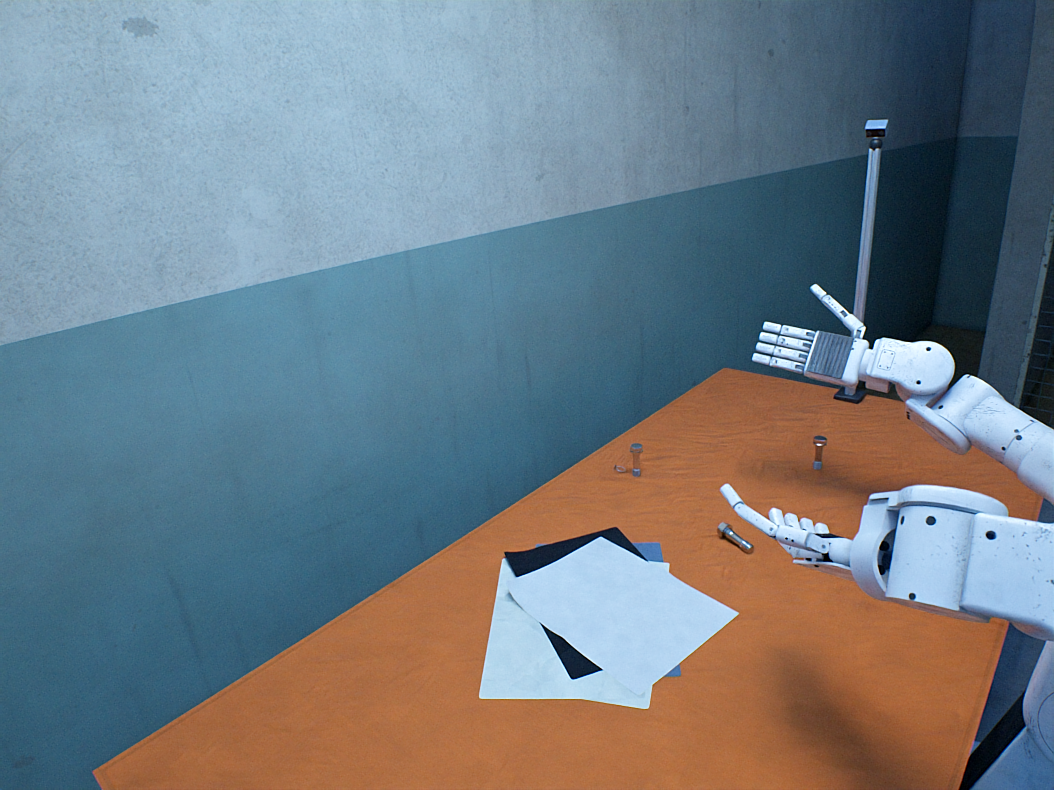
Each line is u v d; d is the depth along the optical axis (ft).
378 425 4.302
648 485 4.242
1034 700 2.221
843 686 2.638
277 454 3.829
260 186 3.428
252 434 3.692
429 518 4.799
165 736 2.640
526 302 5.042
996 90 12.176
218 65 3.147
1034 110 7.842
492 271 4.727
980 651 2.731
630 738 2.501
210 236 3.302
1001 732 2.676
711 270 6.923
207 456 3.532
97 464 3.142
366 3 3.615
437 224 4.296
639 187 5.743
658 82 5.625
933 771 2.247
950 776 2.221
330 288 3.848
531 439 5.424
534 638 3.037
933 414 3.141
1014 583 1.504
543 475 5.637
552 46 4.672
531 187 4.823
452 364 4.645
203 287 3.332
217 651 3.806
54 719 3.217
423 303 4.353
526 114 4.637
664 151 5.894
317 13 3.433
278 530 3.936
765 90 6.966
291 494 3.950
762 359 3.722
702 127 6.249
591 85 5.043
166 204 3.122
